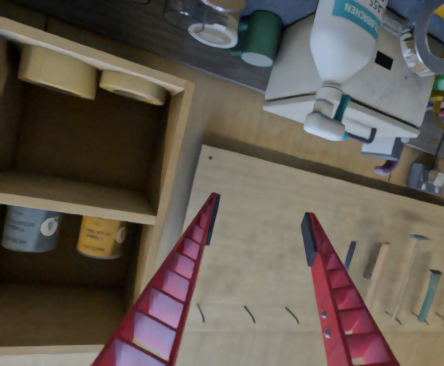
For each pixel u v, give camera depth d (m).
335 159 0.952
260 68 0.788
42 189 0.521
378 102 0.567
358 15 0.368
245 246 0.857
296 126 0.881
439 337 1.314
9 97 0.528
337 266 0.130
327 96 0.392
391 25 0.547
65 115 0.654
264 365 0.985
